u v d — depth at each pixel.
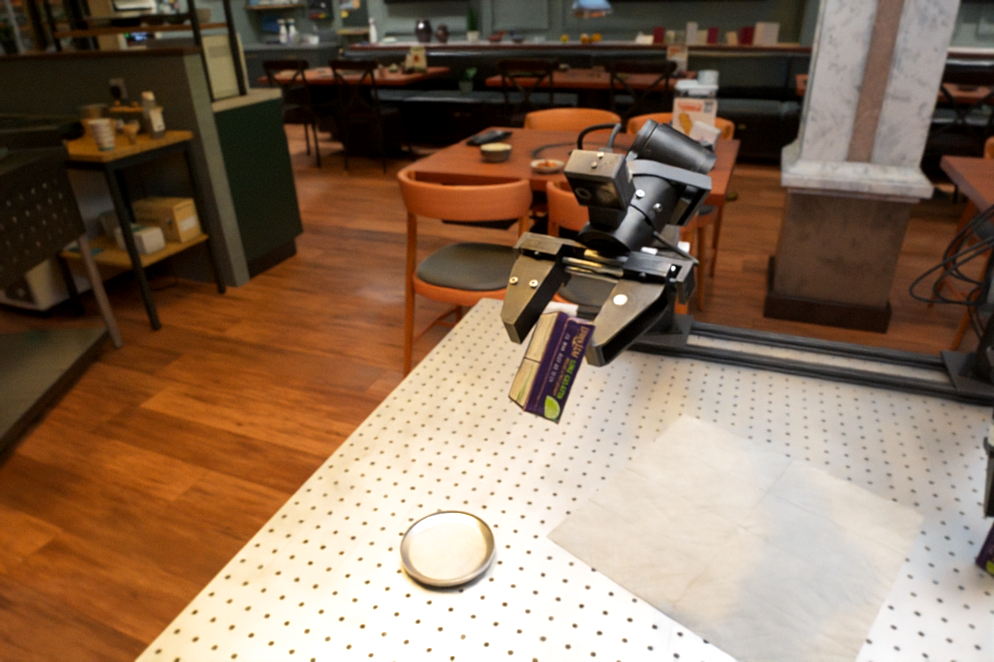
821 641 0.603
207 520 1.770
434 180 2.249
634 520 0.756
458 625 0.635
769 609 0.638
